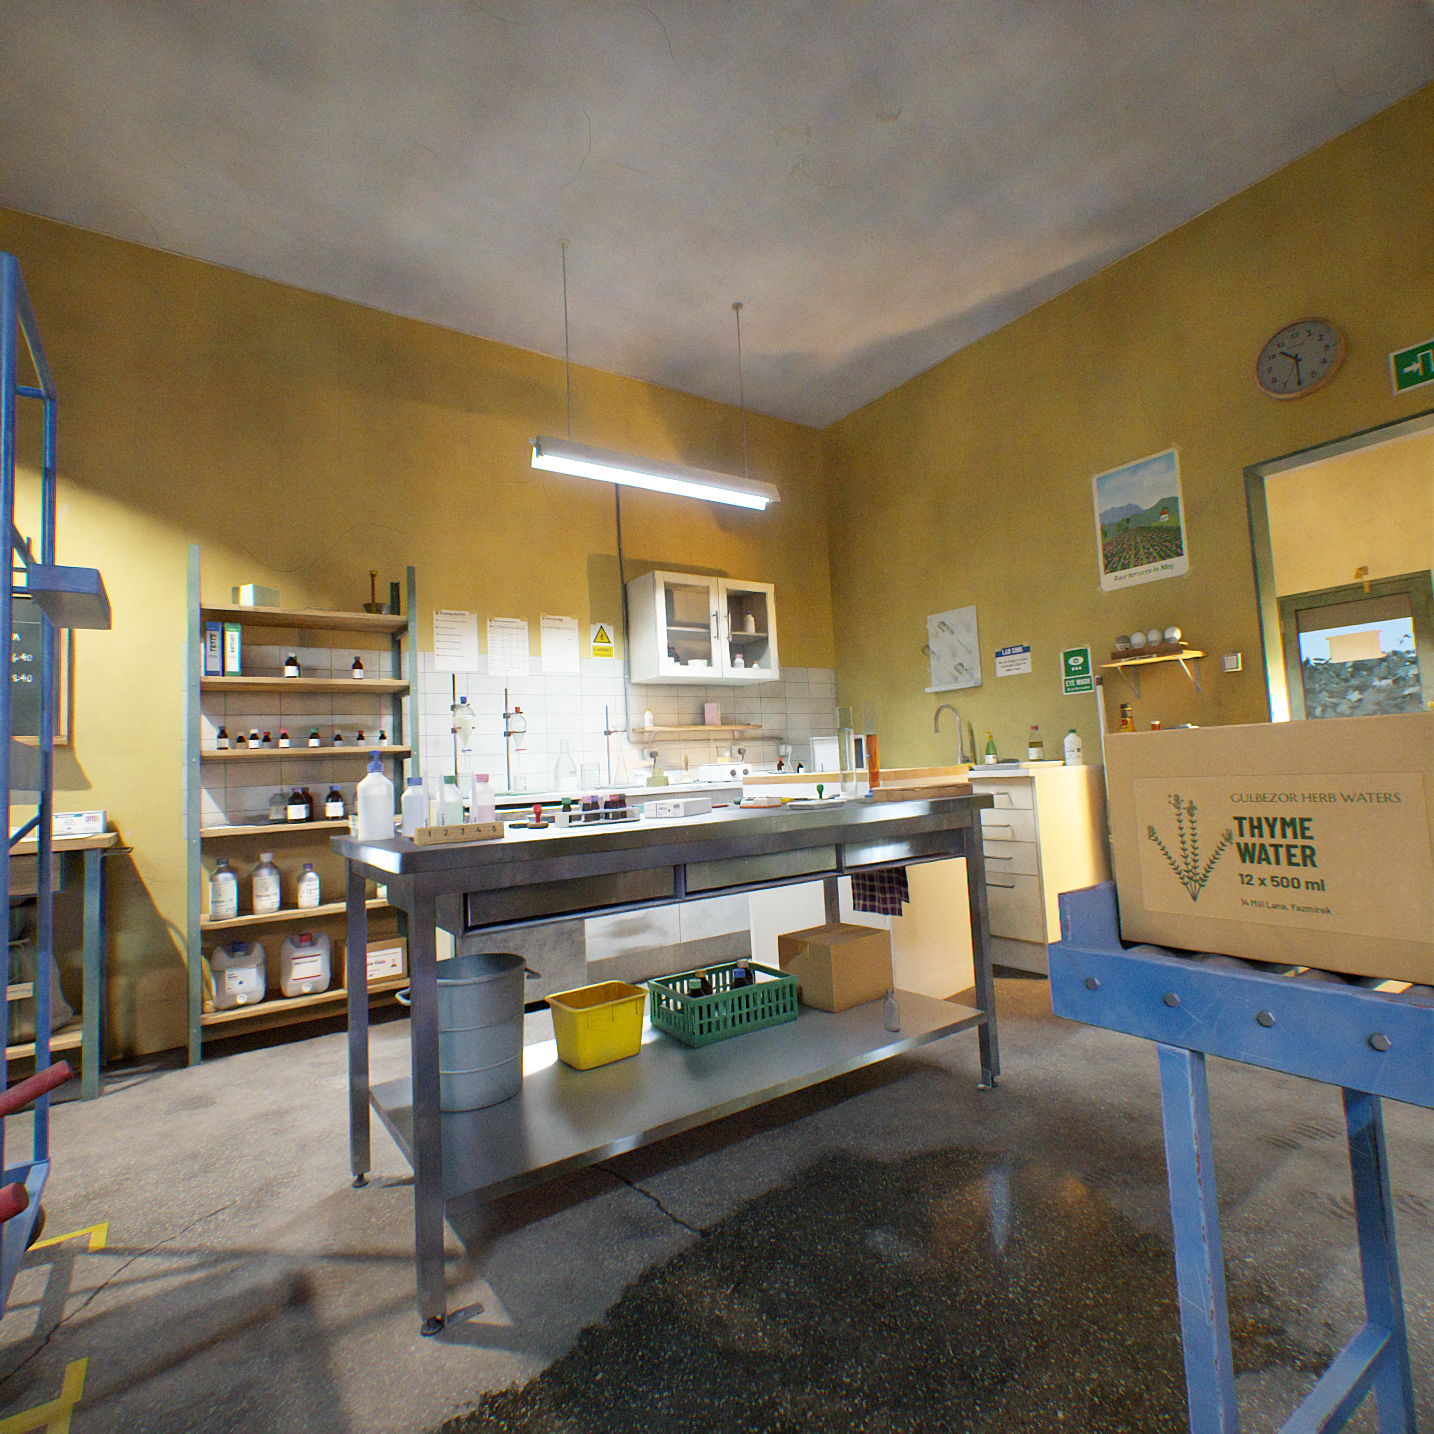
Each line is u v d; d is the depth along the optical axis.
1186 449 3.443
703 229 3.337
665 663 4.118
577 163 2.942
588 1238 1.657
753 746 4.814
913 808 2.168
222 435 3.348
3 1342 1.430
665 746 4.457
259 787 3.309
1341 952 0.695
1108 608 3.731
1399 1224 1.561
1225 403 3.316
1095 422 3.783
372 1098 1.925
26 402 2.988
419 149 2.839
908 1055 2.588
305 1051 2.941
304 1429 1.199
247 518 3.373
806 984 2.458
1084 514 3.829
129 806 3.055
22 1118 2.450
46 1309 1.517
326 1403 1.248
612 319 3.961
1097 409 3.775
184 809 3.154
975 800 2.323
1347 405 2.971
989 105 2.777
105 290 3.160
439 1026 1.807
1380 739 0.672
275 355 3.493
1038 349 4.032
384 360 3.761
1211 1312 0.682
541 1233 1.684
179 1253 1.680
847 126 2.836
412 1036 1.438
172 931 3.097
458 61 2.501
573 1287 1.500
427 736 3.718
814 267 3.631
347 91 2.588
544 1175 1.526
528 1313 1.434
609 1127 1.680
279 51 2.436
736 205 3.205
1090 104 2.795
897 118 2.812
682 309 3.907
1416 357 2.804
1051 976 0.808
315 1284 1.550
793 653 5.065
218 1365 1.344
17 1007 2.545
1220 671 3.332
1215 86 2.747
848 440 5.166
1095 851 3.637
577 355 4.282
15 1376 1.343
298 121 2.694
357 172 2.930
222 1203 1.877
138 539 3.148
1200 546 3.397
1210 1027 0.684
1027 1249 1.543
